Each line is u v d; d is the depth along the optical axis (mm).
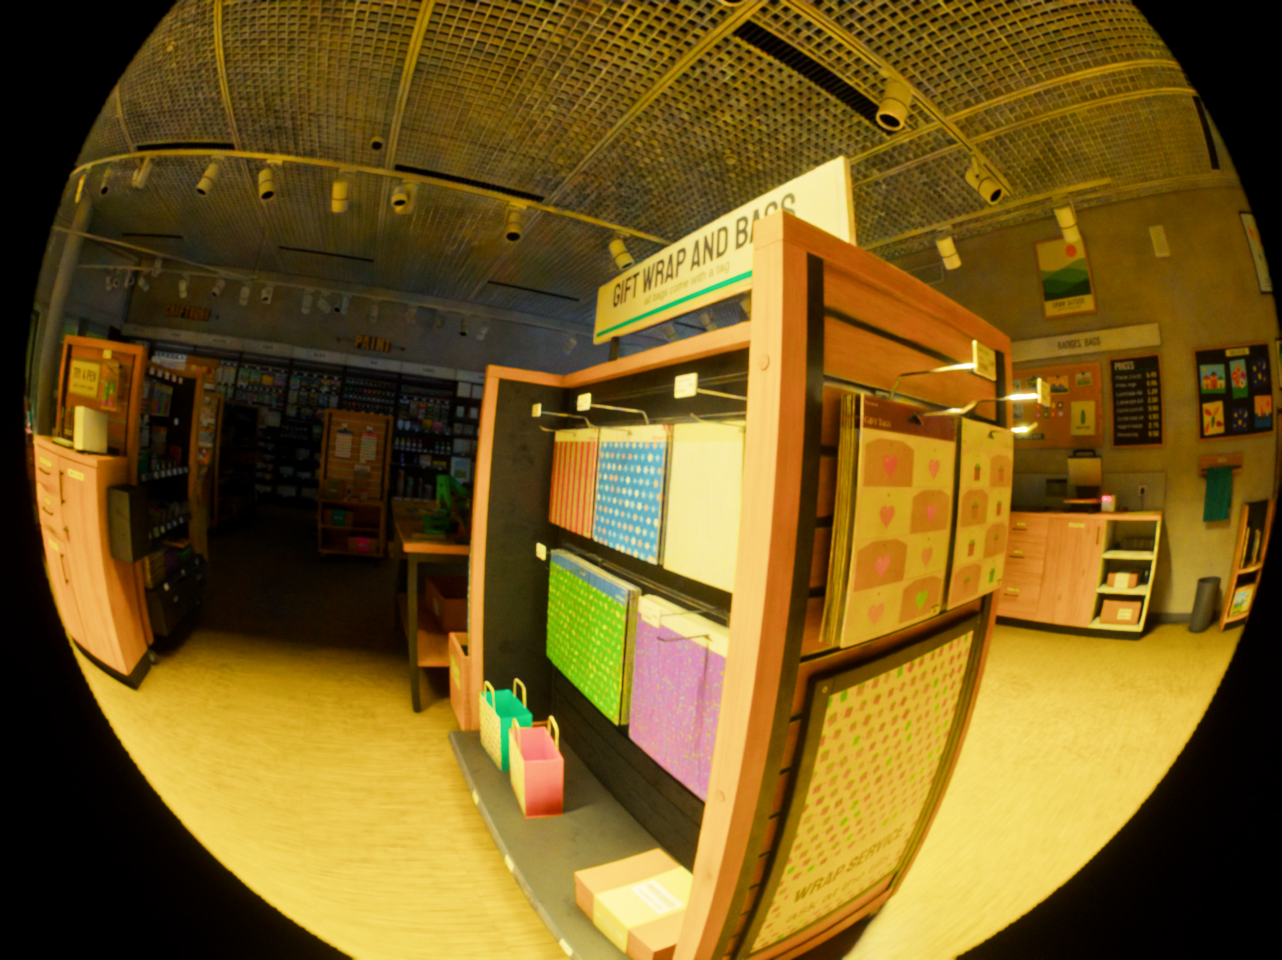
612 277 6753
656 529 1058
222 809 612
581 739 1371
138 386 1262
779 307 486
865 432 491
